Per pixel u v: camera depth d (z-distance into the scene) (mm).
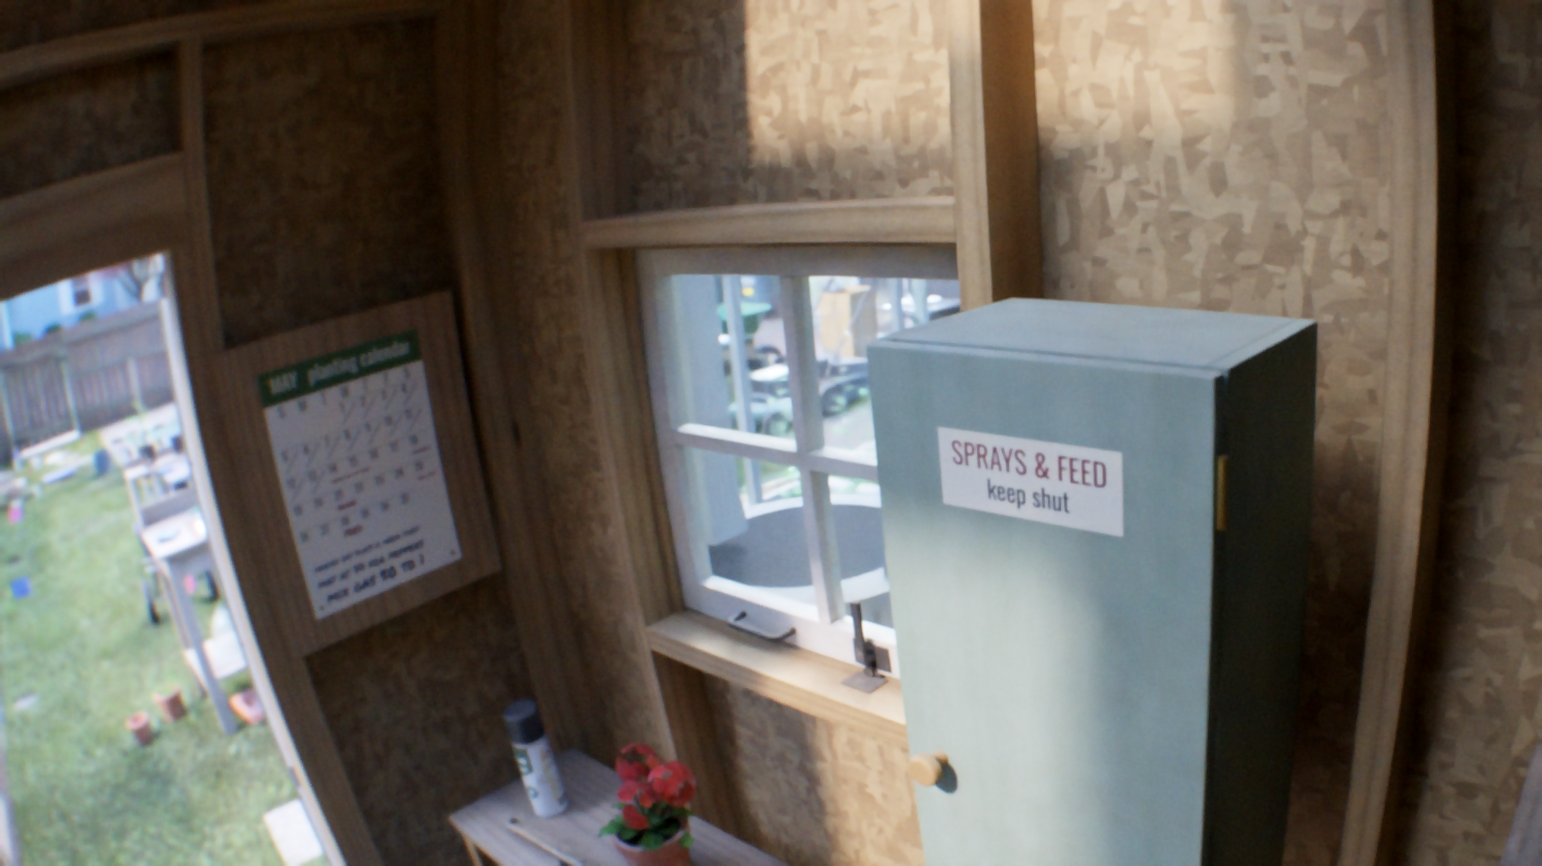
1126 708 752
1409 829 988
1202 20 855
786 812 1560
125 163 977
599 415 1352
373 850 1416
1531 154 746
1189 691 718
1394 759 888
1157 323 798
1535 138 740
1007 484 746
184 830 2525
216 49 1066
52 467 7452
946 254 1056
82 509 5920
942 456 770
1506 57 730
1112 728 765
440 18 1389
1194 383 646
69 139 877
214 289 1103
